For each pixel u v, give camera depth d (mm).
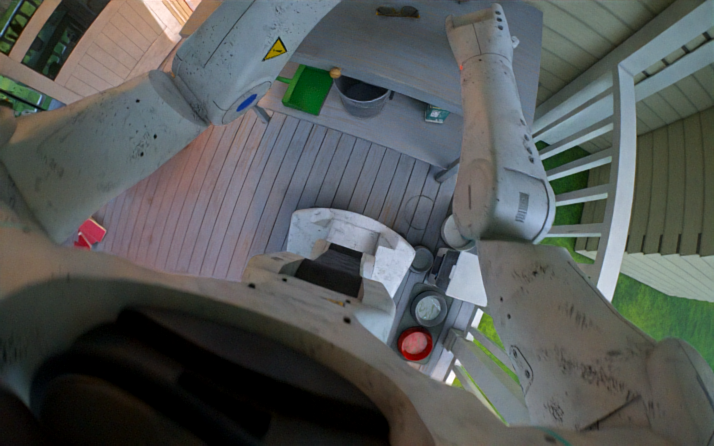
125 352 73
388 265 1146
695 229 650
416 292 1504
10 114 83
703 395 51
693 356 74
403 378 105
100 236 1513
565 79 998
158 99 193
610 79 748
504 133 275
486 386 916
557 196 981
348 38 701
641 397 72
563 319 149
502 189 244
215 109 249
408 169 1562
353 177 1561
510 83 305
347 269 625
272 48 221
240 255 1527
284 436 70
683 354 75
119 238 1536
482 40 329
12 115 86
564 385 121
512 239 268
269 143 1579
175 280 127
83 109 140
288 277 346
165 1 1318
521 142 274
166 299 112
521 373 163
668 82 610
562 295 162
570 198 889
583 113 925
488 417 77
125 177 182
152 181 1566
